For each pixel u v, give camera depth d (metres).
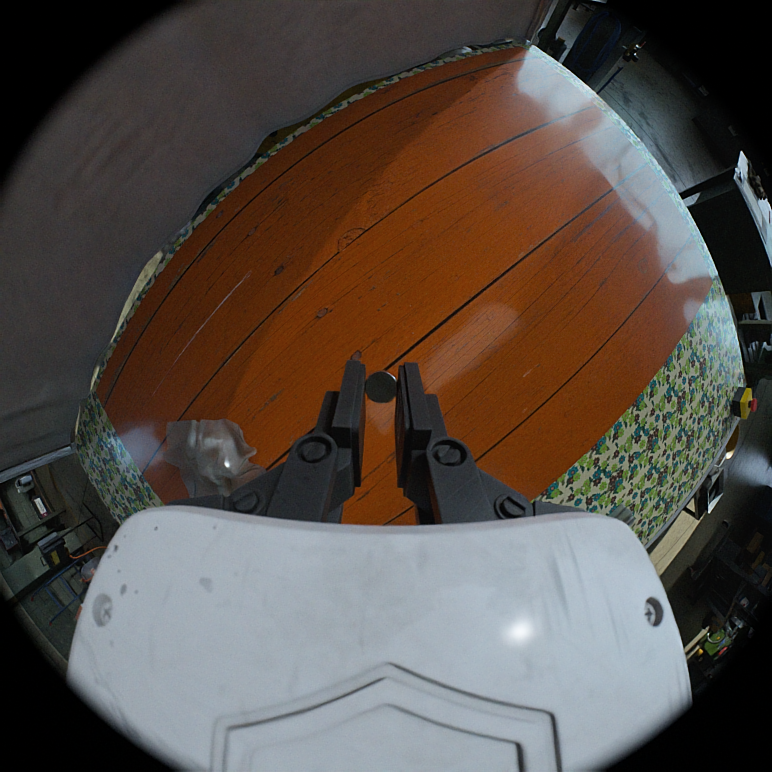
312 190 0.379
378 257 0.393
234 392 0.429
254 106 0.277
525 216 0.373
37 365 0.255
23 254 0.123
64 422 0.414
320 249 0.393
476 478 0.060
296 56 0.206
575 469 0.431
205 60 0.136
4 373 0.168
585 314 0.391
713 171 0.826
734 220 0.405
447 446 0.070
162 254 1.157
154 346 0.424
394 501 0.446
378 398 0.094
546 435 0.422
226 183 1.096
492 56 0.306
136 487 0.476
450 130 0.353
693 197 0.936
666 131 0.843
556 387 0.411
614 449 0.423
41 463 0.337
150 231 0.337
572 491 0.437
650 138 0.893
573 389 0.410
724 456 0.872
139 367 0.431
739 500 1.274
